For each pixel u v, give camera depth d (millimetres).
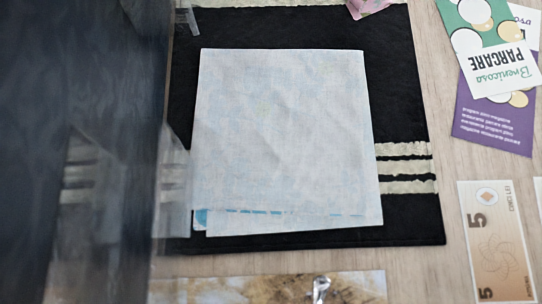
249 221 590
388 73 681
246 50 680
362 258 581
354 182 610
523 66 692
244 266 574
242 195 601
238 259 577
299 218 593
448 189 618
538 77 685
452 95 673
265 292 561
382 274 572
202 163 617
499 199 613
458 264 581
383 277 571
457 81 682
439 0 736
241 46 694
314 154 625
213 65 674
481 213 606
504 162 634
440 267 579
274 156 623
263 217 593
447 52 701
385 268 577
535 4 739
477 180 624
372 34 707
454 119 657
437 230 593
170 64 683
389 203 605
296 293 561
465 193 616
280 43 697
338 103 656
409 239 588
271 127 639
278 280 567
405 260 581
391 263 579
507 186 621
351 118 645
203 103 652
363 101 659
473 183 621
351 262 579
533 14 730
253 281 566
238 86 663
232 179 609
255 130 637
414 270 577
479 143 643
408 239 588
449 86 679
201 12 716
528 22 724
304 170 616
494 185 621
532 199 615
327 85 666
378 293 563
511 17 726
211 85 662
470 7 732
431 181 618
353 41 701
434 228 594
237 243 582
